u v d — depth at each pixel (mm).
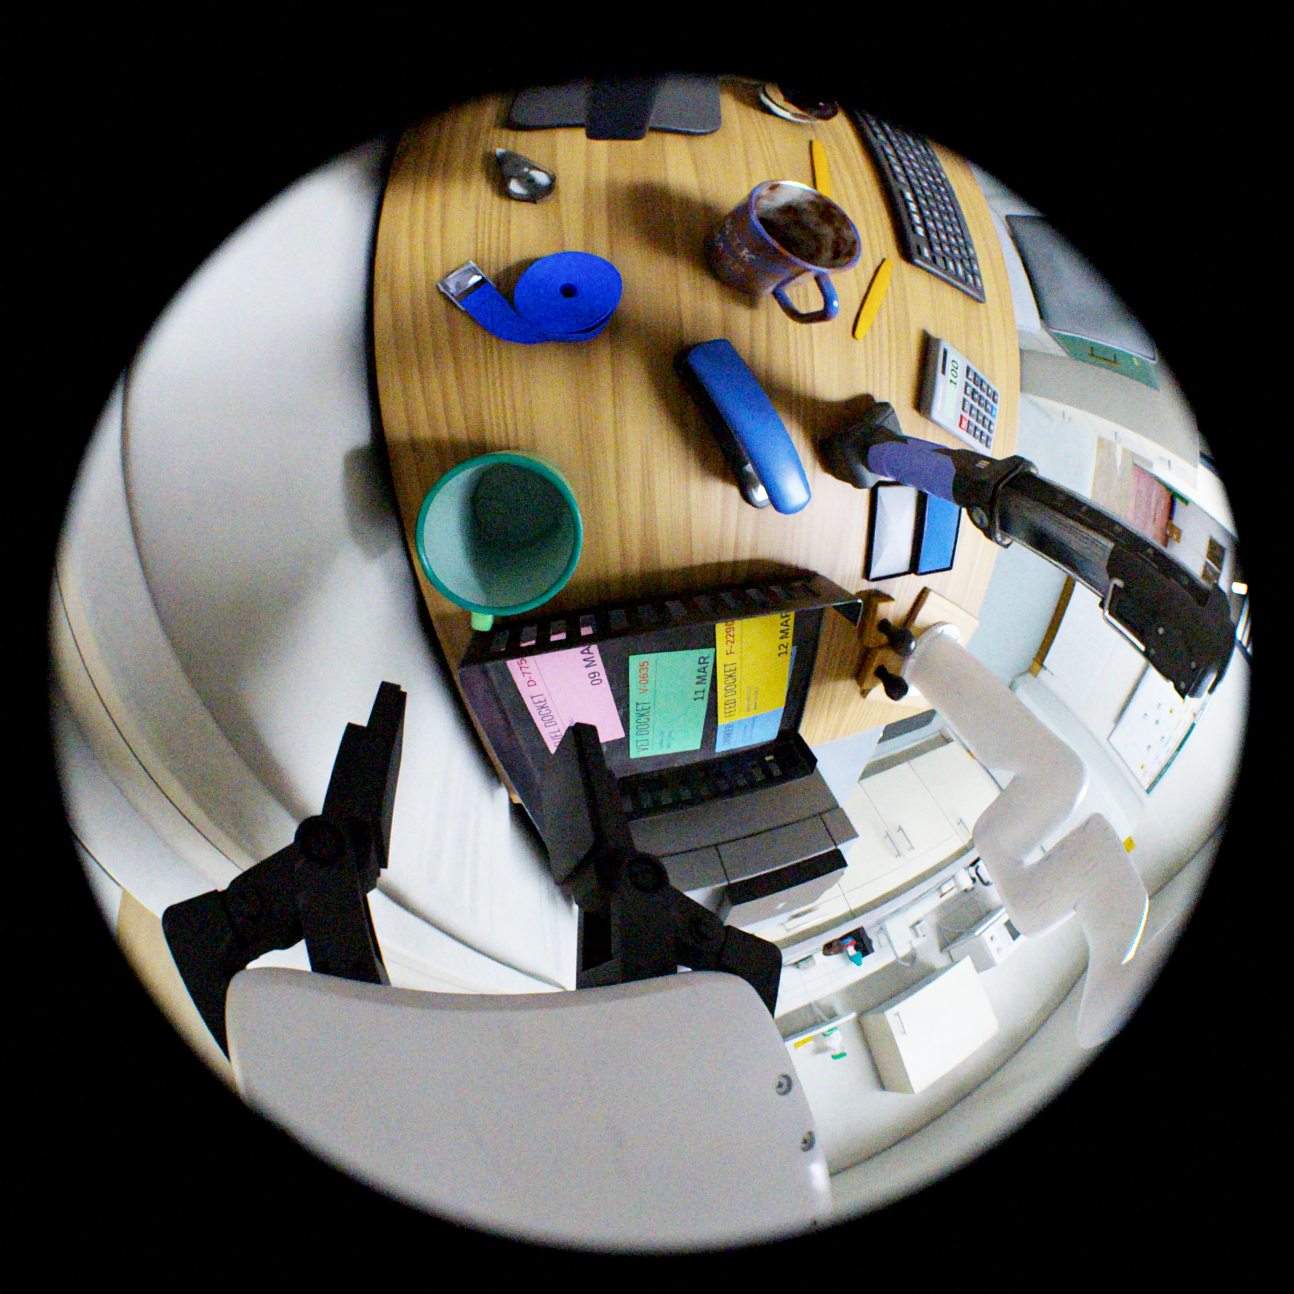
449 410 214
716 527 313
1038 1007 634
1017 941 963
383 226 86
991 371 225
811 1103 801
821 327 212
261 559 115
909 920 1597
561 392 226
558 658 353
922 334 209
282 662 132
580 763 94
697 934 74
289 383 103
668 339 213
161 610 52
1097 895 115
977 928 1188
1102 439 913
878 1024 1007
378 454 232
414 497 245
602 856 79
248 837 68
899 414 265
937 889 1604
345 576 198
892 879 1381
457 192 86
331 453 166
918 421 270
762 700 437
